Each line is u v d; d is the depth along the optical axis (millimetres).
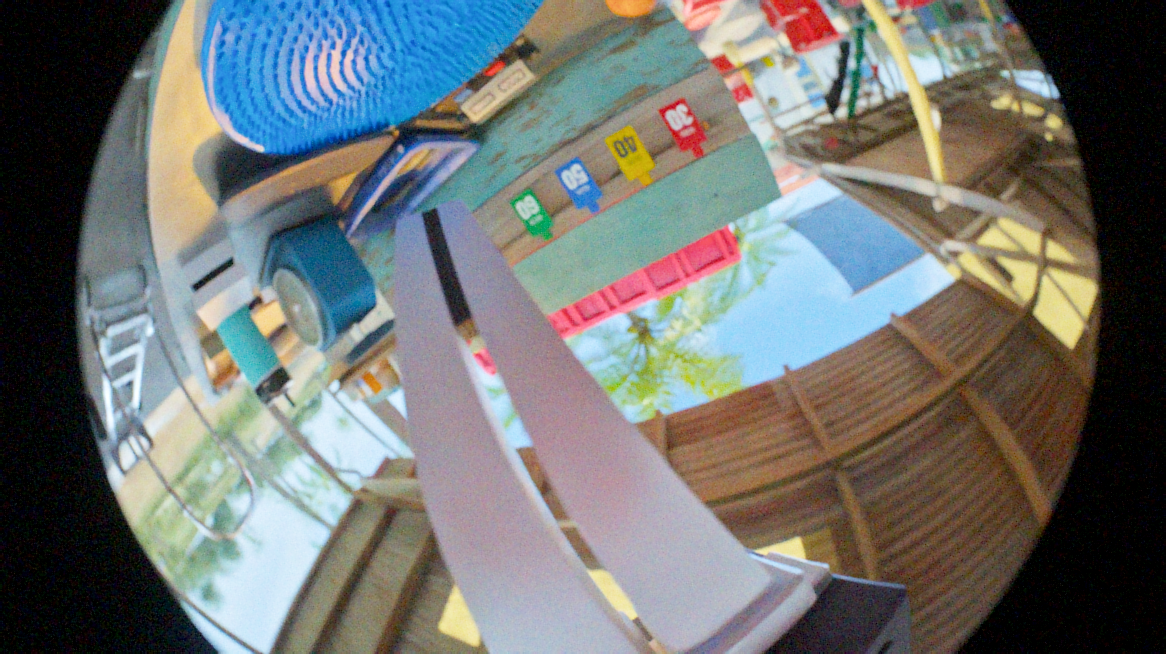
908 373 1044
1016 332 435
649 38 417
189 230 113
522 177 574
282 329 625
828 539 719
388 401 1176
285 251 324
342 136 215
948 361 797
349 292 404
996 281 864
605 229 600
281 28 59
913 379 991
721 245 2657
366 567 1457
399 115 268
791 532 852
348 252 425
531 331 52
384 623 846
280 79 92
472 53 224
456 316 54
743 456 1360
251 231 230
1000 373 491
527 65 364
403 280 53
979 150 1009
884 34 818
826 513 834
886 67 5953
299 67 96
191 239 122
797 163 3595
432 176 565
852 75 2523
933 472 569
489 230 635
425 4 124
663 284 2967
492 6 172
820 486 963
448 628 916
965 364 646
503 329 51
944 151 1486
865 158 2549
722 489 1092
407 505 1844
